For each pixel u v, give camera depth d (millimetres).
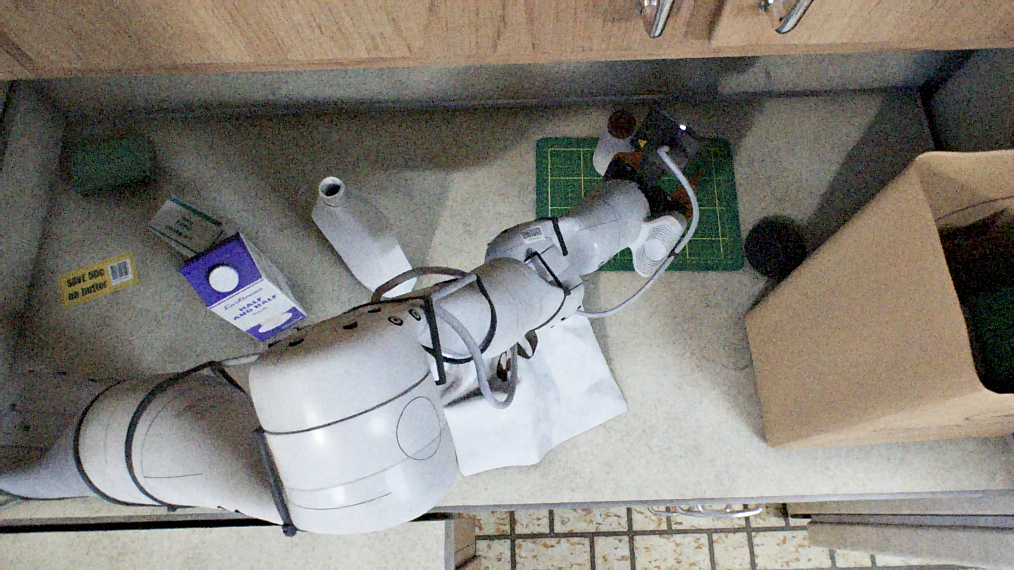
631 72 974
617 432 864
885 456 850
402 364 325
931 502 1062
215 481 387
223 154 1012
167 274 947
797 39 468
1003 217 640
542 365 862
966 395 470
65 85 965
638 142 711
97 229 972
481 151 1008
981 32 467
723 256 942
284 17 433
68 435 462
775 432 821
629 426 867
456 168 998
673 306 921
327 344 311
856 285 609
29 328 923
